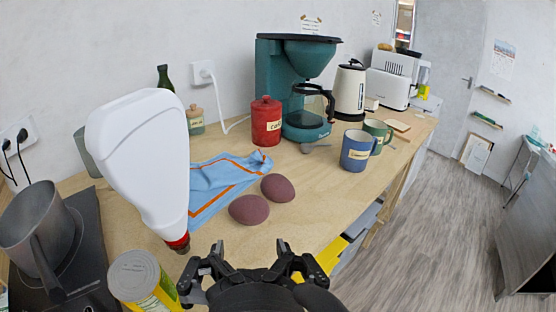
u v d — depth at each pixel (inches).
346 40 45.92
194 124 26.54
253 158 22.05
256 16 28.82
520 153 59.14
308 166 22.72
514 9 36.62
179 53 24.16
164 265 12.09
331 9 38.12
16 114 10.77
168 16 20.59
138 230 14.18
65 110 16.29
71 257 8.54
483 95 68.01
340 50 46.06
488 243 44.75
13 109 10.20
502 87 58.68
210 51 27.02
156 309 7.49
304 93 24.95
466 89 70.59
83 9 12.59
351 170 21.76
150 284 7.36
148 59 21.68
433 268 41.81
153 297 7.20
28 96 11.57
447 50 70.18
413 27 78.03
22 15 6.25
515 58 47.79
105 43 16.81
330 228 15.78
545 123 43.89
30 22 7.78
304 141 26.08
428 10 67.62
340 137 28.88
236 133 28.71
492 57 57.30
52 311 5.01
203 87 28.96
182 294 5.83
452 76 73.51
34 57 10.40
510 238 32.59
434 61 77.18
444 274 39.70
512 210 35.22
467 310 29.64
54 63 12.93
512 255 29.28
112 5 14.98
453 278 38.12
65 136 17.32
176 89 26.26
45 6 8.41
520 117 55.16
